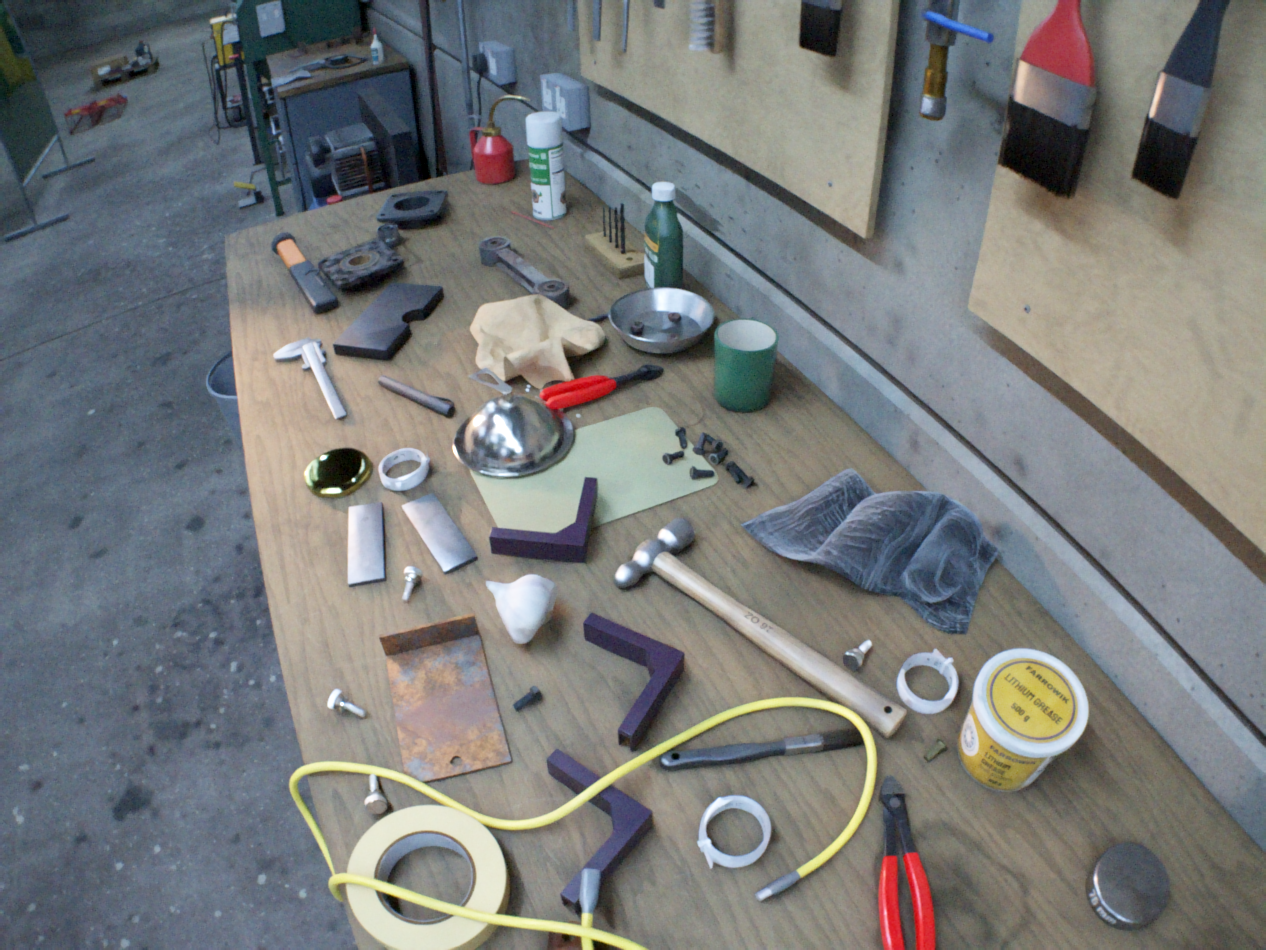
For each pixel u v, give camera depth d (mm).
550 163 1423
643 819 622
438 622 766
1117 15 464
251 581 2066
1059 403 711
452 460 992
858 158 810
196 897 1409
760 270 1161
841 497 903
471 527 907
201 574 2083
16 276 3744
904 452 968
